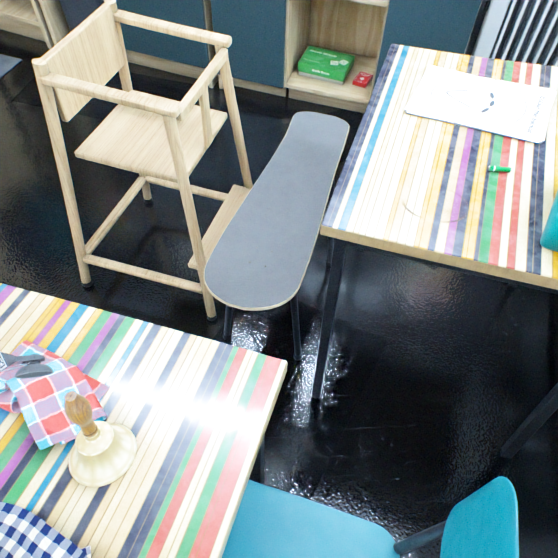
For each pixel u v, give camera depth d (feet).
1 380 2.575
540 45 7.402
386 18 7.131
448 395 5.348
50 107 4.429
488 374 5.523
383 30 7.303
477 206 3.504
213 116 5.270
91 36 4.687
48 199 6.887
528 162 3.803
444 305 6.065
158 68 8.921
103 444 2.218
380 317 5.920
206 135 4.847
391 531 4.539
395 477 4.813
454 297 6.145
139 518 2.221
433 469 4.877
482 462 4.944
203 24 7.888
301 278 4.318
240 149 5.683
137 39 8.399
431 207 3.484
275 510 3.171
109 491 2.283
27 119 7.890
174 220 6.759
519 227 3.391
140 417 2.487
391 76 4.468
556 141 3.959
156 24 4.857
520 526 4.631
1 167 7.216
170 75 8.845
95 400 2.501
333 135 5.534
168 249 6.440
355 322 5.862
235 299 4.122
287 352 5.579
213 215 6.848
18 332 2.757
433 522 4.602
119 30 5.057
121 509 2.240
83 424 2.078
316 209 4.863
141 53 8.820
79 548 2.108
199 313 5.855
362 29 8.588
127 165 4.749
